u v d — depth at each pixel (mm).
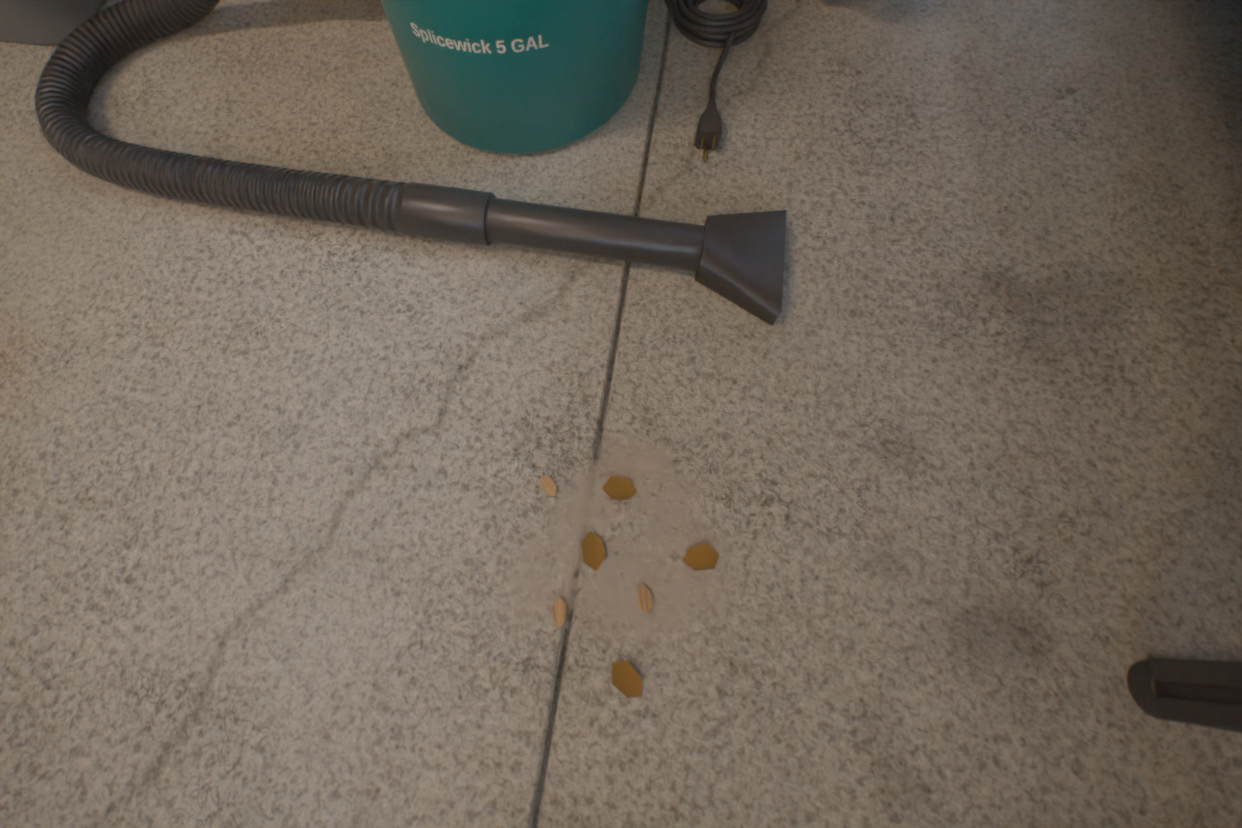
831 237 565
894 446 481
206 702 443
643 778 404
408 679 439
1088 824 377
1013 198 567
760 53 668
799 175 596
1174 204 551
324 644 453
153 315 587
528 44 503
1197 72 611
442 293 572
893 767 396
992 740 398
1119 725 396
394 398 531
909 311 528
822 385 507
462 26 492
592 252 548
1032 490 460
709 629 438
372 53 716
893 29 667
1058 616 425
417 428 518
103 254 622
